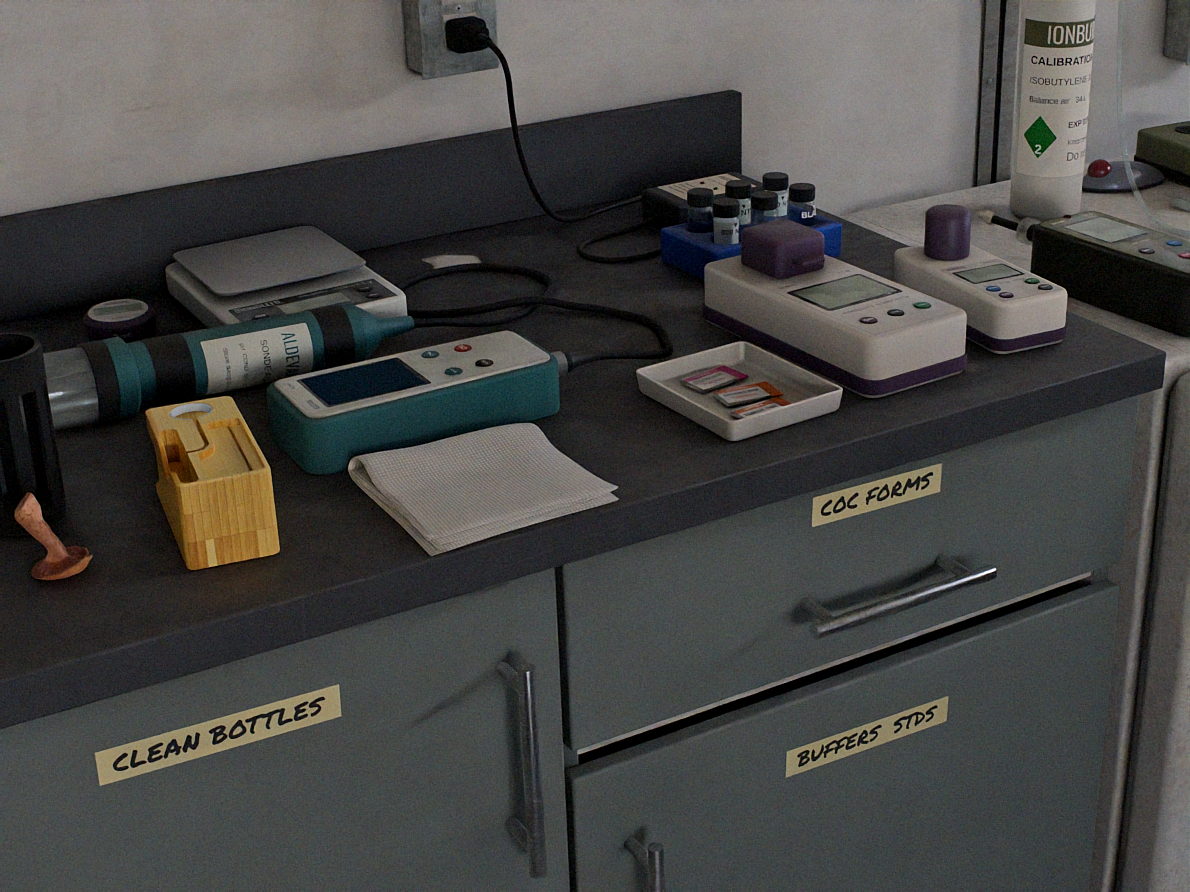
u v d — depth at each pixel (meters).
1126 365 1.424
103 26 1.556
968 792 1.542
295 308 1.502
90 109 1.575
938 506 1.403
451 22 1.652
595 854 1.350
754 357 1.431
